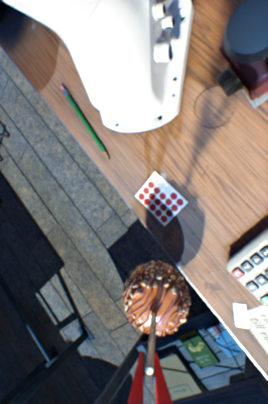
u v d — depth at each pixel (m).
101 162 0.441
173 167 0.374
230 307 0.369
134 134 0.398
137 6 0.263
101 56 0.287
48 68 0.464
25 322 1.700
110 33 0.267
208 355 1.027
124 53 0.281
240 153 0.324
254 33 0.173
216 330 0.995
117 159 0.423
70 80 0.443
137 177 0.410
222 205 0.348
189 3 0.313
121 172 0.424
